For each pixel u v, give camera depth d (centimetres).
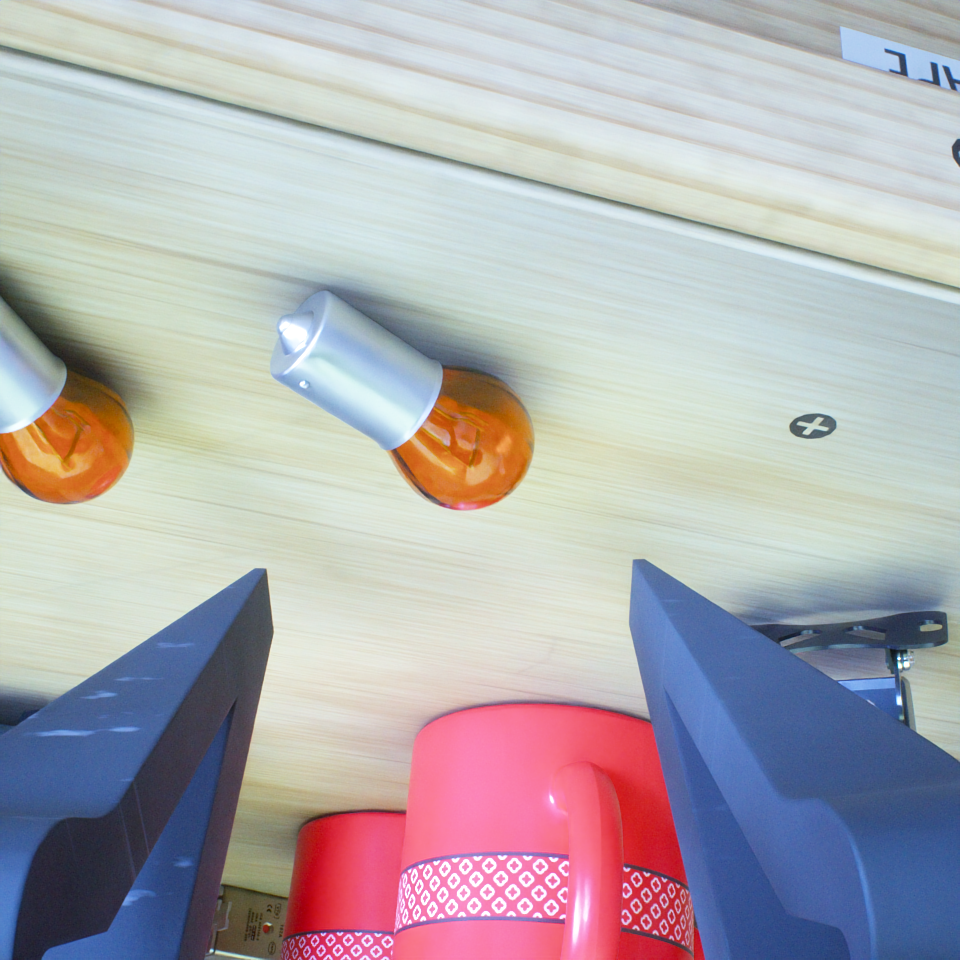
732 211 17.4
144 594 29.8
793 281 18.5
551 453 23.1
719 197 17.2
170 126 16.8
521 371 21.0
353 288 19.4
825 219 17.4
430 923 32.2
